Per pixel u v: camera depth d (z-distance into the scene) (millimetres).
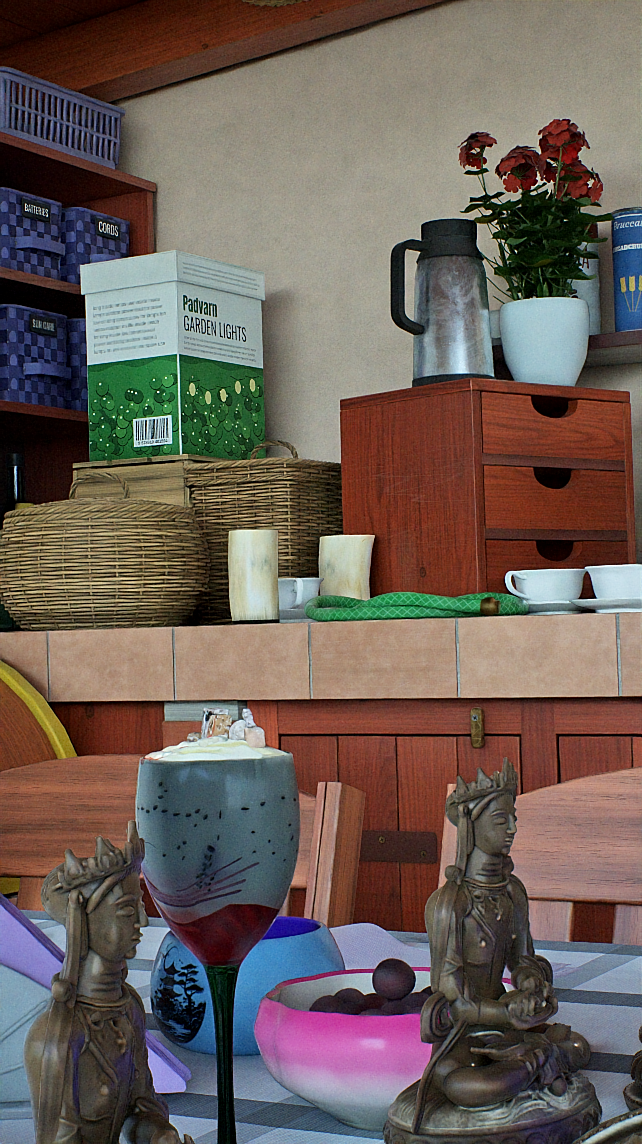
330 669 2345
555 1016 1122
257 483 2861
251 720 776
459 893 748
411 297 3261
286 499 2850
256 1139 872
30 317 3195
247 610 2546
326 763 2398
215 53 3336
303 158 3368
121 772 1669
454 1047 737
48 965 941
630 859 1424
